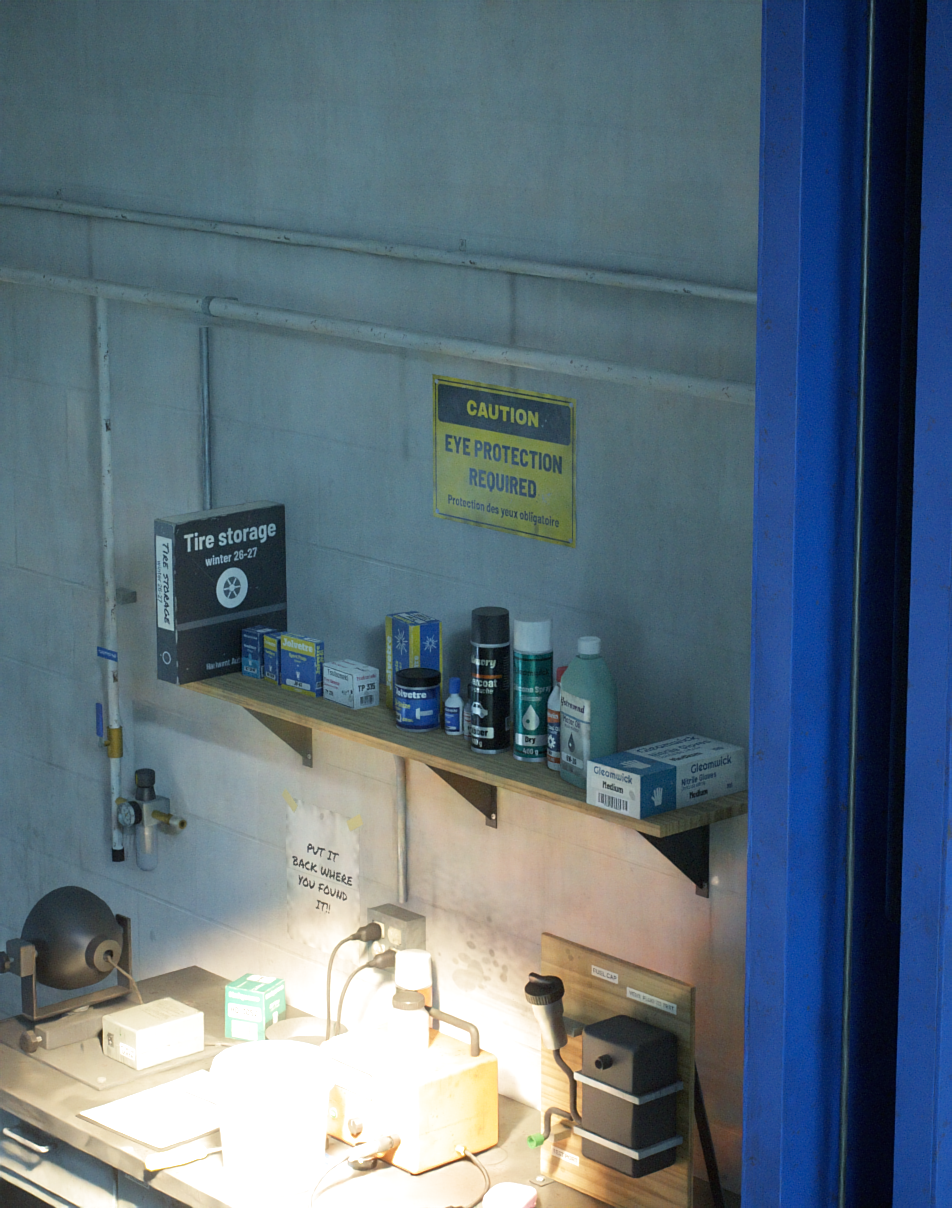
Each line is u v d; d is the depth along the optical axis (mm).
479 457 5279
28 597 6411
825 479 3613
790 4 3392
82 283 5981
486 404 5246
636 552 5028
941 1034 3453
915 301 3445
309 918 5839
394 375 5420
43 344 6229
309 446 5630
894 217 3618
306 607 5708
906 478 3494
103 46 5924
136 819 6081
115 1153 5260
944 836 3404
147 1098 5451
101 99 5954
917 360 3332
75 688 6329
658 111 4842
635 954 5174
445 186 5245
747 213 4733
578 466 5101
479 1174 5139
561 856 5277
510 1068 5464
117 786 6179
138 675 6151
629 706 5094
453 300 5273
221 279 5754
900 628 3534
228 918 6043
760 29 4657
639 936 5160
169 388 5928
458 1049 5223
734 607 4879
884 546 3703
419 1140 5108
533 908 5353
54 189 6119
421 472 5404
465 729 5197
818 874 3721
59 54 6037
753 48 4673
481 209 5185
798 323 3455
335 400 5554
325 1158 5197
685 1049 4820
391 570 5506
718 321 4812
